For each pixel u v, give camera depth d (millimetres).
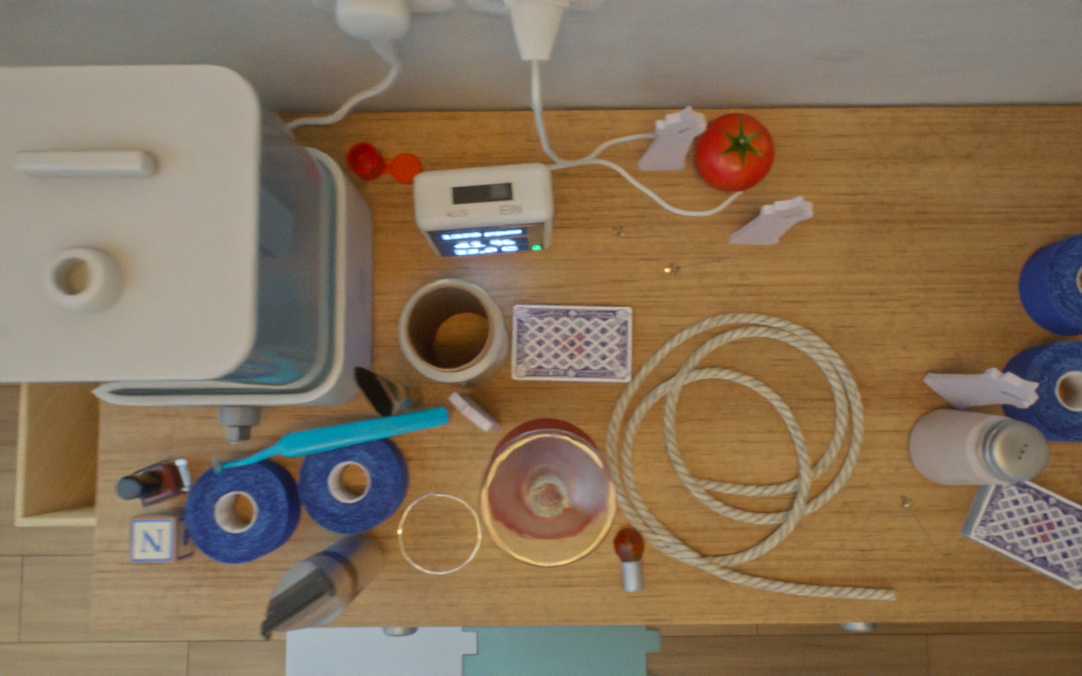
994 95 676
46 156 404
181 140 421
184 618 652
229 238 416
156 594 654
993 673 1423
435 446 664
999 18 546
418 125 687
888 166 683
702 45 581
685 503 660
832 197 681
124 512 659
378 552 642
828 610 652
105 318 413
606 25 550
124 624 652
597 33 562
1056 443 663
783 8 530
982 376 580
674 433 657
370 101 677
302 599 492
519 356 654
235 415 603
